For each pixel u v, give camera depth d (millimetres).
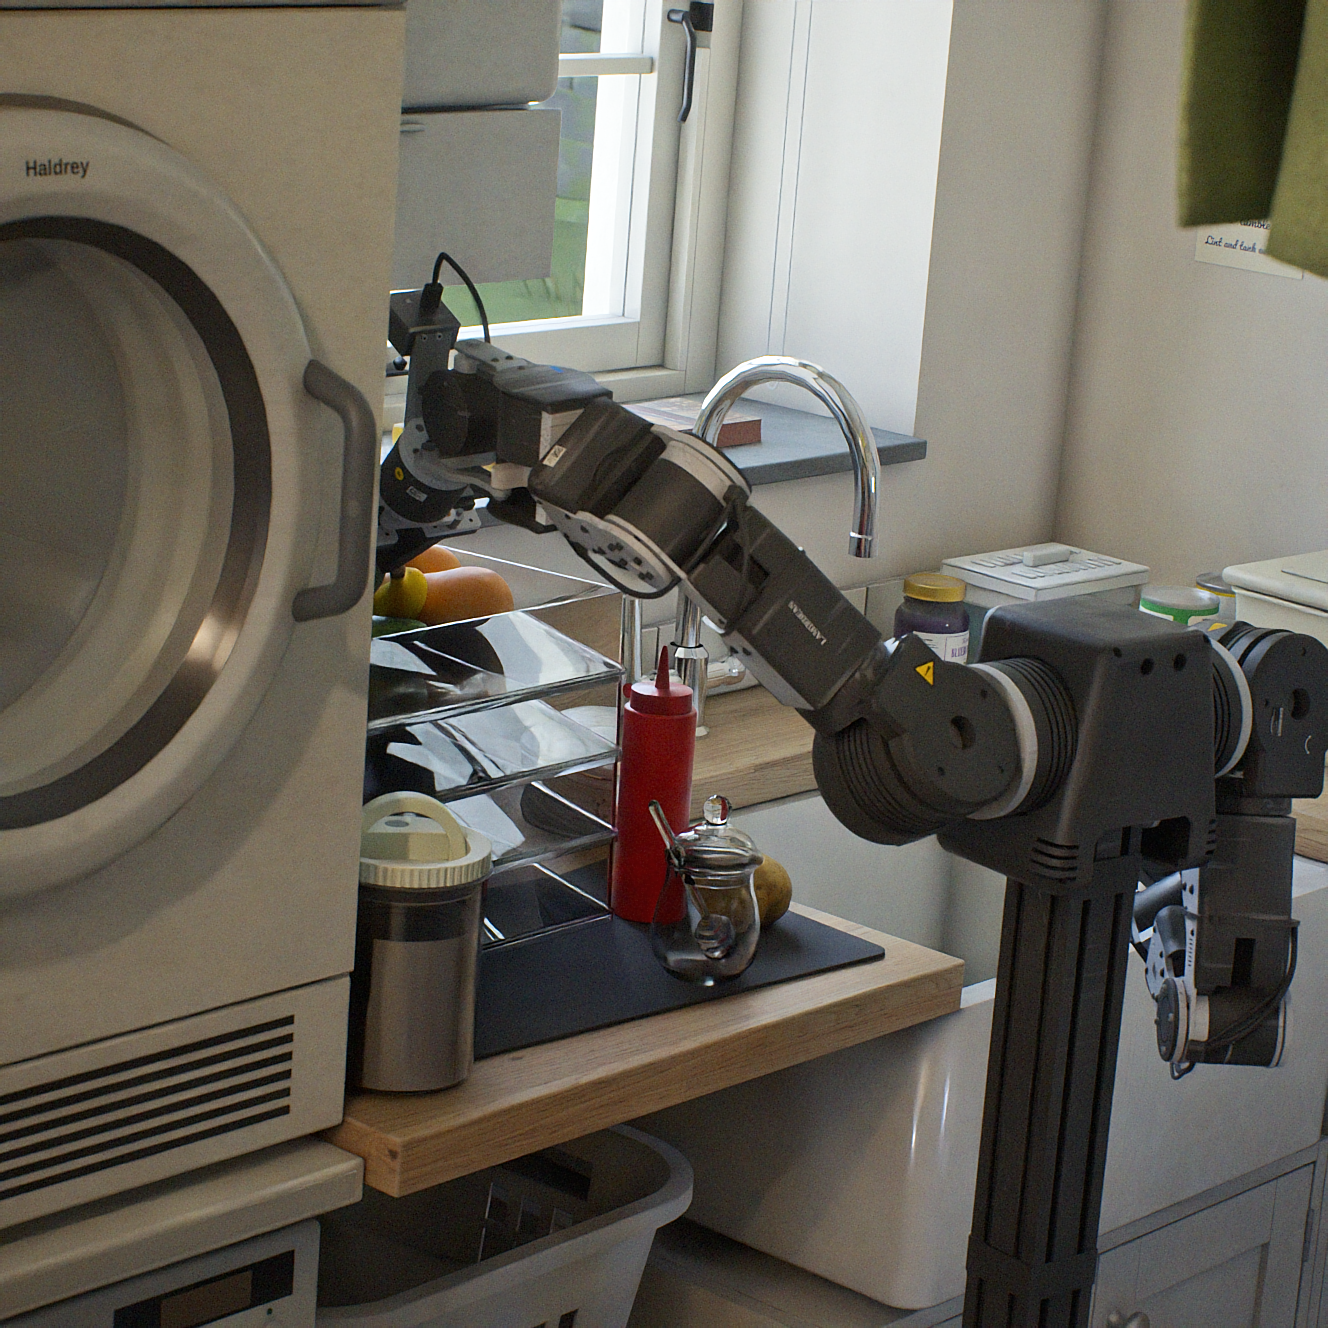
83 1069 2203
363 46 2187
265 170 2151
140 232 2039
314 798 2294
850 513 3577
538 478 2286
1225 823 2481
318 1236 2409
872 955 2764
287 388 2138
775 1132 2918
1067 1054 2448
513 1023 2566
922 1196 2835
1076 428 3799
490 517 3173
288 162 2163
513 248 2735
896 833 2313
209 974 2260
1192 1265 3215
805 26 3647
